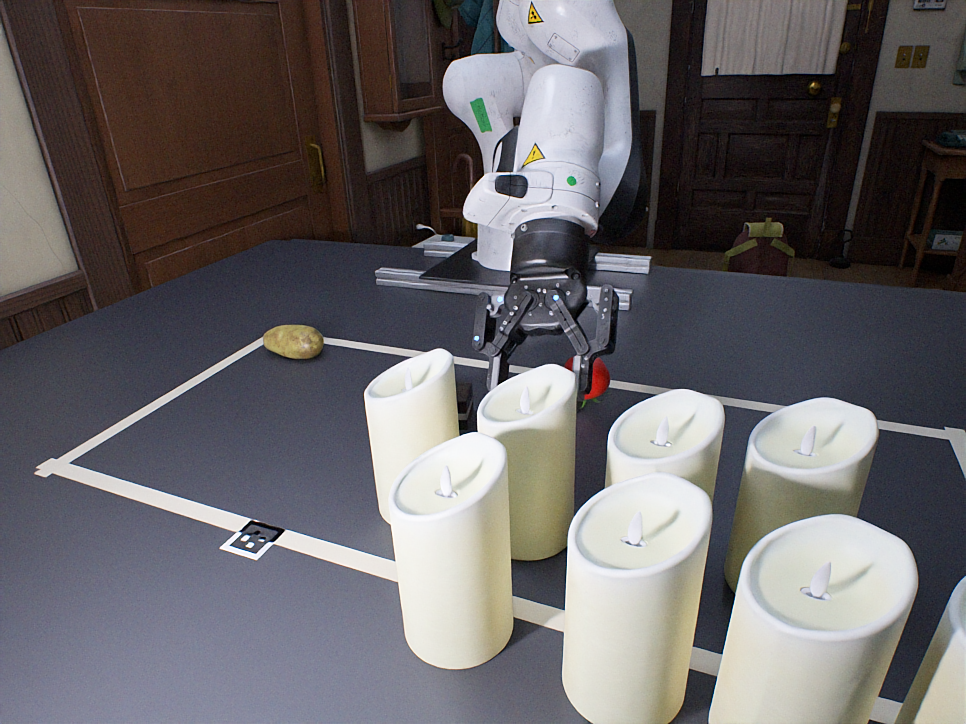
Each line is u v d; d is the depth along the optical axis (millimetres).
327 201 2125
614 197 697
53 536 638
